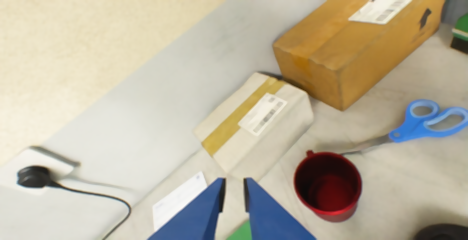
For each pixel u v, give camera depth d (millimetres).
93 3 302
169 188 494
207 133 415
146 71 387
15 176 346
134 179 489
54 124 350
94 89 356
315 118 435
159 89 417
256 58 507
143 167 487
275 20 482
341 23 404
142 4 334
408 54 424
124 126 415
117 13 322
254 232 68
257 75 463
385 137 340
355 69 354
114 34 333
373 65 377
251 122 376
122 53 352
